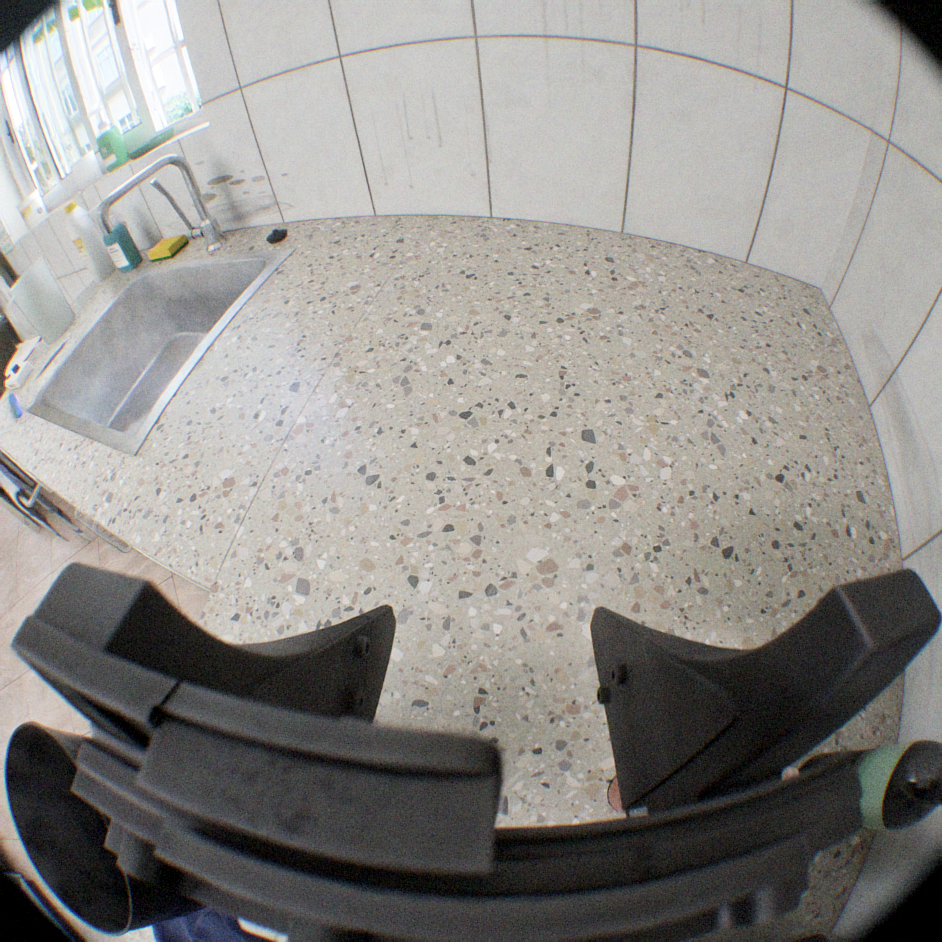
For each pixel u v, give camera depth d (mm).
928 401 245
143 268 733
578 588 305
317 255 599
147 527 363
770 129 334
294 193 636
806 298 476
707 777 55
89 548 1377
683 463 352
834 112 257
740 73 288
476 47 373
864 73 173
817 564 285
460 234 586
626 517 331
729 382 397
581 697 262
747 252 506
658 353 424
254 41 368
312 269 576
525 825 216
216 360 488
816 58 205
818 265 461
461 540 334
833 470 329
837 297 437
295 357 469
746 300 471
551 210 571
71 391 612
